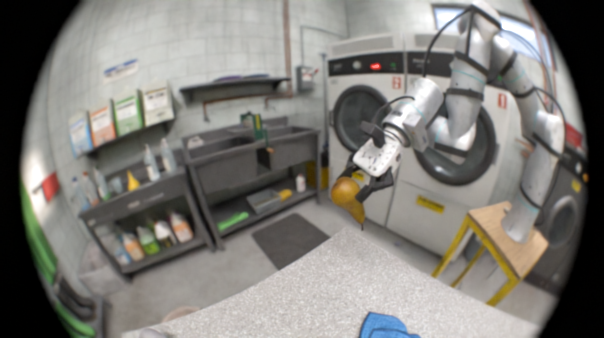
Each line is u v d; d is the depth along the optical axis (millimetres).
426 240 1237
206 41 1225
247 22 1381
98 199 650
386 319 198
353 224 1732
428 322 178
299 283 306
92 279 491
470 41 189
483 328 101
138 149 1154
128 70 818
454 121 318
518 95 183
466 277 859
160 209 1448
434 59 781
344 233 431
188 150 1413
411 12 1362
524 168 878
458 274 920
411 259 1214
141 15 612
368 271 317
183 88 1108
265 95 1876
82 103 534
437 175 1025
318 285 299
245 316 234
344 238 415
